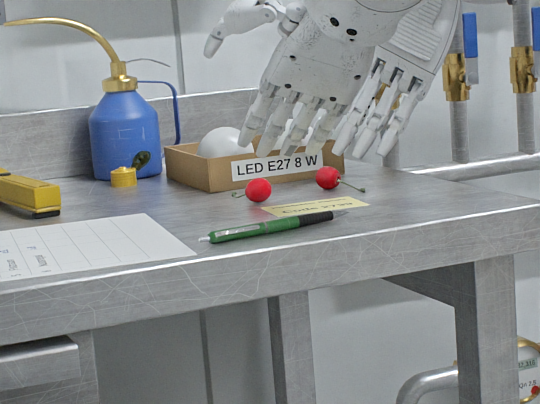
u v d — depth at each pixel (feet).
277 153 4.018
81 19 4.598
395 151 4.894
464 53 4.859
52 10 4.552
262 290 3.042
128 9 4.663
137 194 4.041
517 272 5.521
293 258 3.064
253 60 4.889
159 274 2.931
